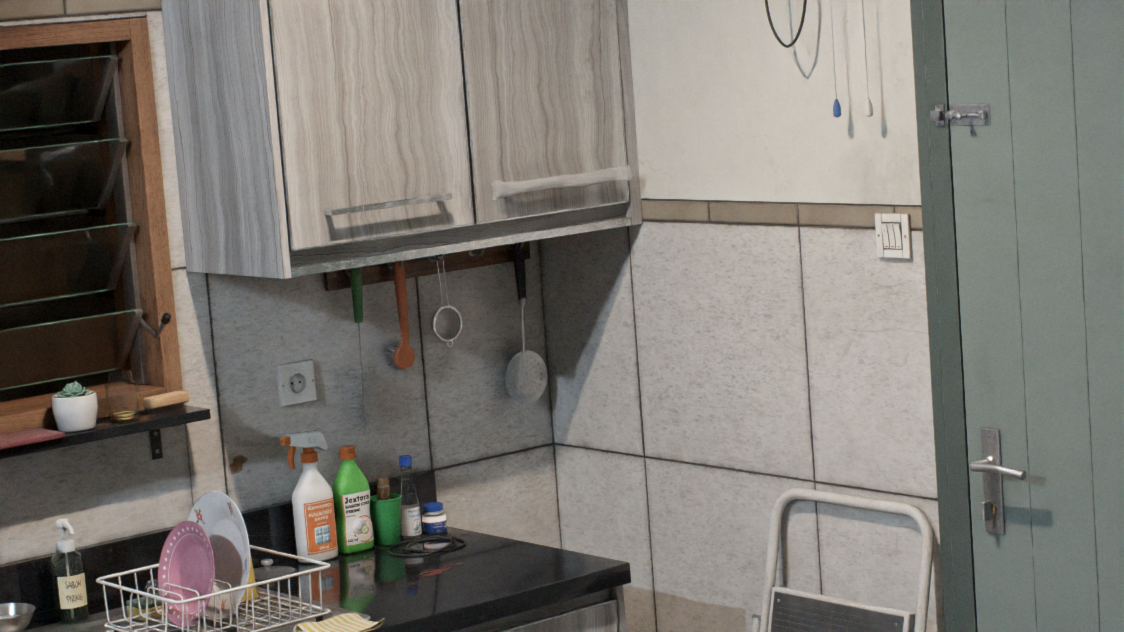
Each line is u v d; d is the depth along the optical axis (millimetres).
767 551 4839
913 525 4588
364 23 4597
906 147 4469
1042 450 4310
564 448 5369
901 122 4470
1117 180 4103
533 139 4866
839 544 4748
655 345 5086
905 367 4548
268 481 4932
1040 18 4181
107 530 4708
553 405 5377
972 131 4332
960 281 4403
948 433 4477
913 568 4604
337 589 4668
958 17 4321
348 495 4946
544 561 4771
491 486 5293
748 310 4854
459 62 4741
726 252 4880
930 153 4416
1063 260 4215
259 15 4457
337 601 4573
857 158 4568
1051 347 4262
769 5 4690
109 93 4744
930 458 4531
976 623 4494
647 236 5057
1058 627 4339
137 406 4725
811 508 4795
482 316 5252
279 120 4492
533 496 5367
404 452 5141
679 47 4902
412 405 5148
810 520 4802
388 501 4999
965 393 4431
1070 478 4270
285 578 4356
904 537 4611
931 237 4443
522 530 5353
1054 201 4213
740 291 4864
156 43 4719
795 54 4655
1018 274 4298
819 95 4621
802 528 4822
